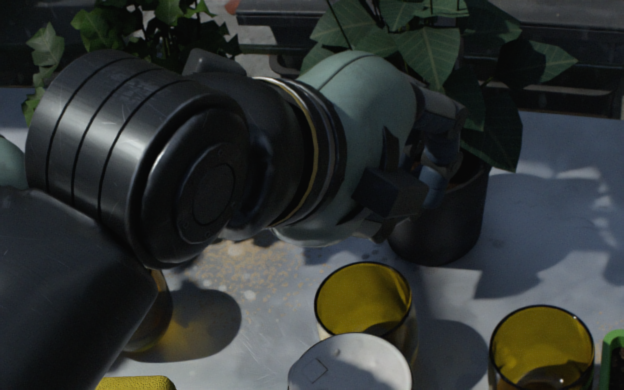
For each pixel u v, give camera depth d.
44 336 0.308
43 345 0.308
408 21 0.673
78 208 0.329
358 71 0.406
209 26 0.829
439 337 0.831
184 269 0.953
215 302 0.921
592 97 1.177
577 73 1.178
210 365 0.886
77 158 0.321
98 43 0.766
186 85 0.317
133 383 0.850
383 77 0.411
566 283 0.821
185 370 0.891
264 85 0.367
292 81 0.395
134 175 0.307
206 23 0.831
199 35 0.835
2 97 1.181
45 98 0.328
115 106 0.314
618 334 0.727
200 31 0.828
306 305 0.889
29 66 1.488
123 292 0.317
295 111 0.380
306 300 0.892
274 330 0.885
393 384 0.673
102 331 0.318
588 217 0.849
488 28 0.709
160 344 0.914
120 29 0.759
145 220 0.315
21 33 1.446
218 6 2.511
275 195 0.355
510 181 0.895
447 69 0.668
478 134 0.712
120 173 0.310
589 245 0.833
